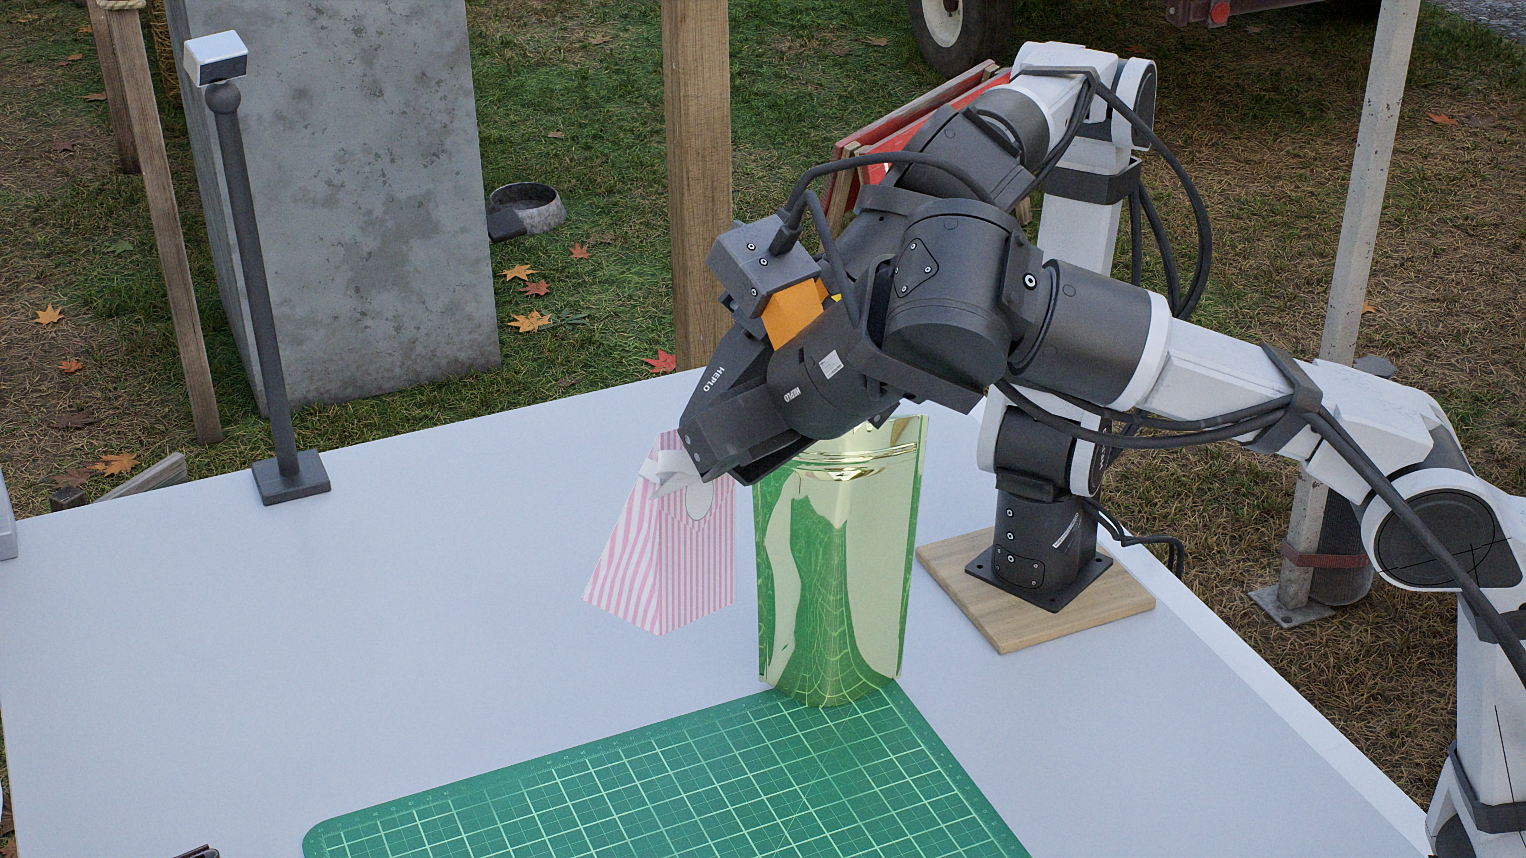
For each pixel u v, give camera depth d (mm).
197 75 1392
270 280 3295
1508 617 891
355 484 1614
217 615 1454
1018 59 1266
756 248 921
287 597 1474
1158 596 1474
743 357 1072
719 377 1074
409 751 1316
